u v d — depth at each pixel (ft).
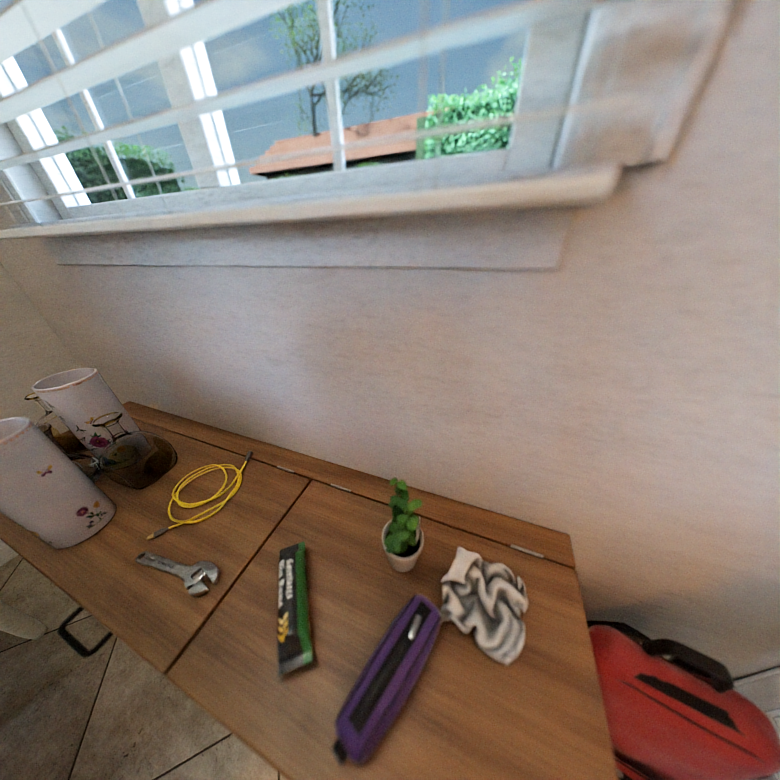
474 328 1.342
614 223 0.957
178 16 0.812
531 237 1.031
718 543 1.456
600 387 1.264
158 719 2.170
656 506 1.479
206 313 2.057
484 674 1.278
